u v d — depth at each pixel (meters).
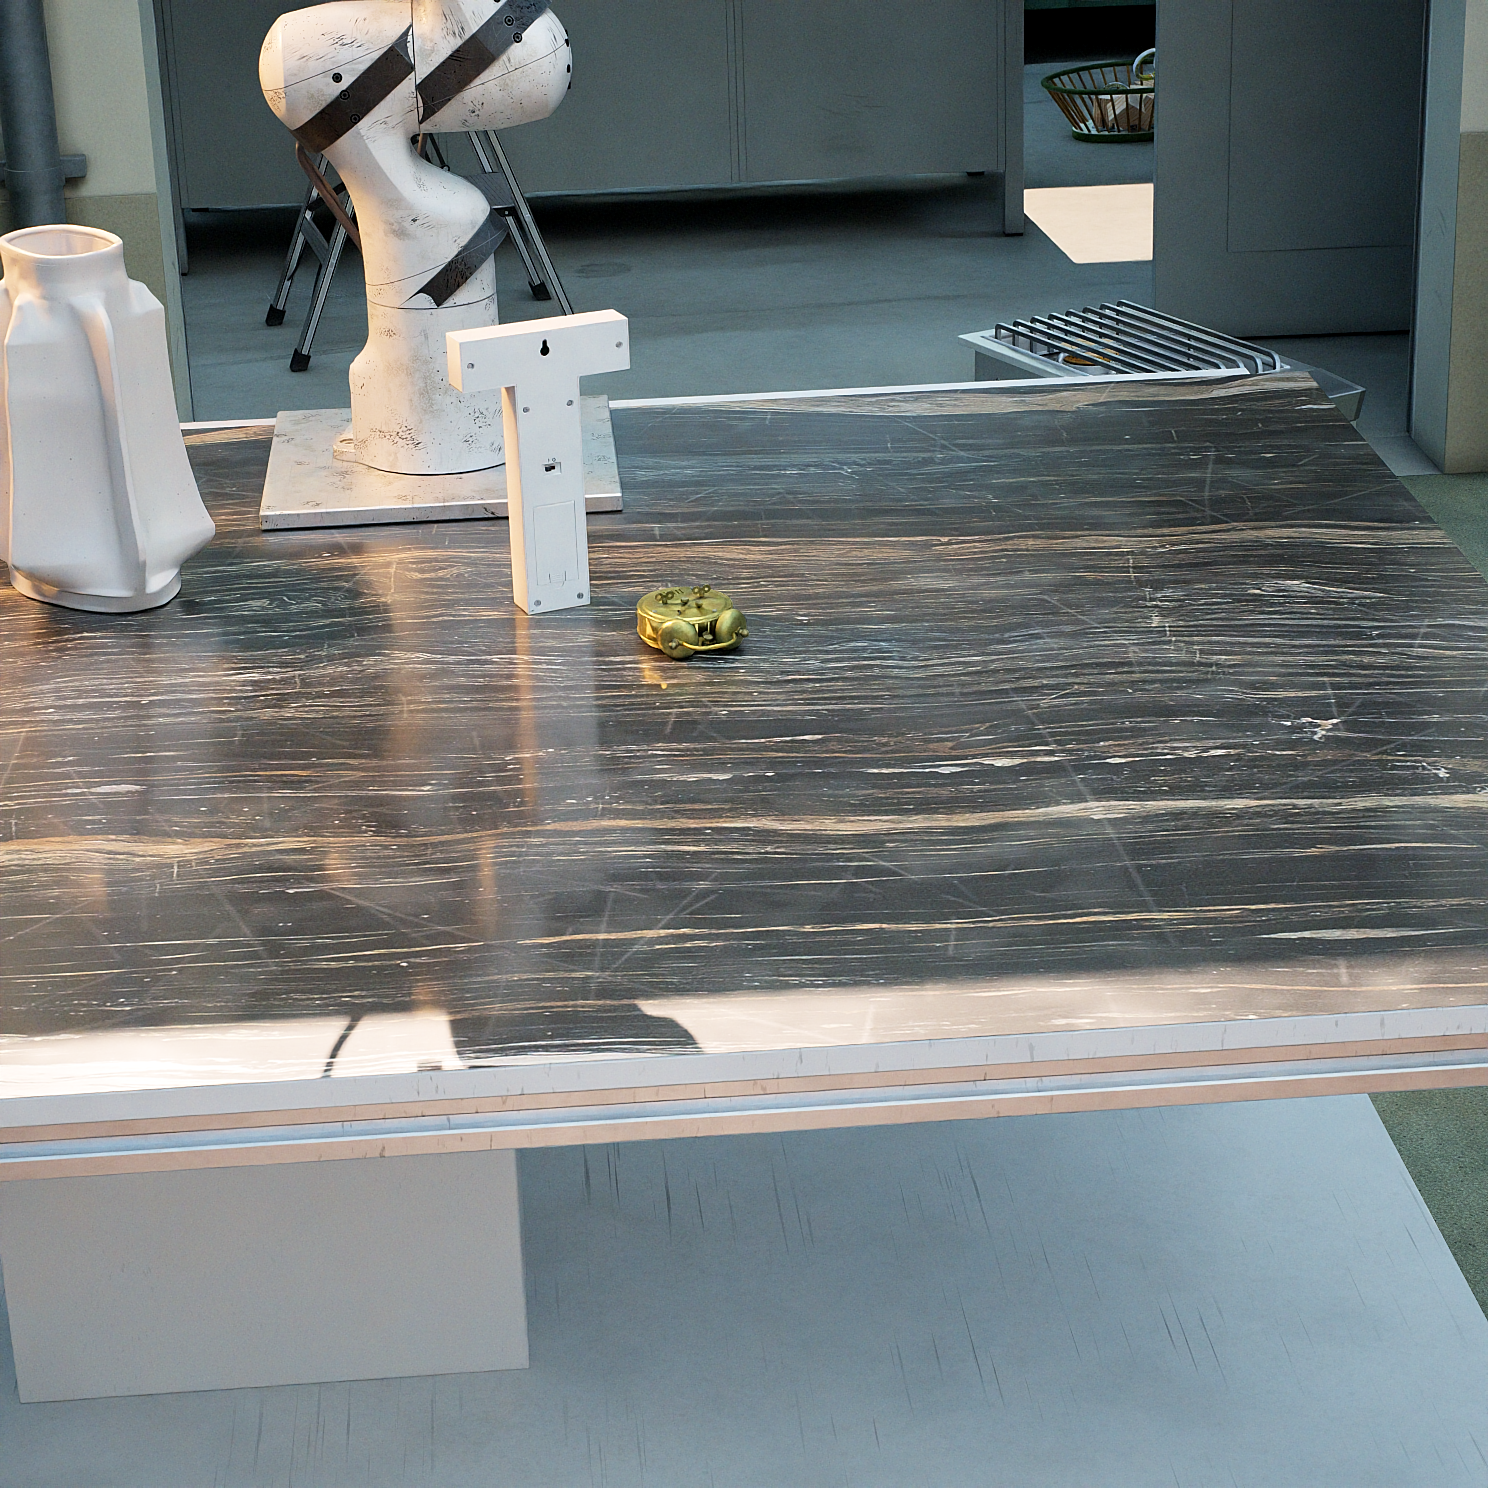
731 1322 2.704
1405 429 5.665
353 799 2.262
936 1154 2.948
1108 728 2.338
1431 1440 2.521
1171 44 6.002
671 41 6.809
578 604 2.604
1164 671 2.436
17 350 2.562
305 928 2.075
